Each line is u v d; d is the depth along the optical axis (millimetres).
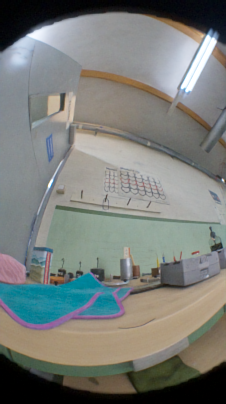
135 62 821
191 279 123
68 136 949
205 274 128
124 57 743
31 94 219
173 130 1922
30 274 173
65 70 307
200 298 65
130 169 1189
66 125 785
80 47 486
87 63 800
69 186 830
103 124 1870
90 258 584
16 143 282
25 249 451
